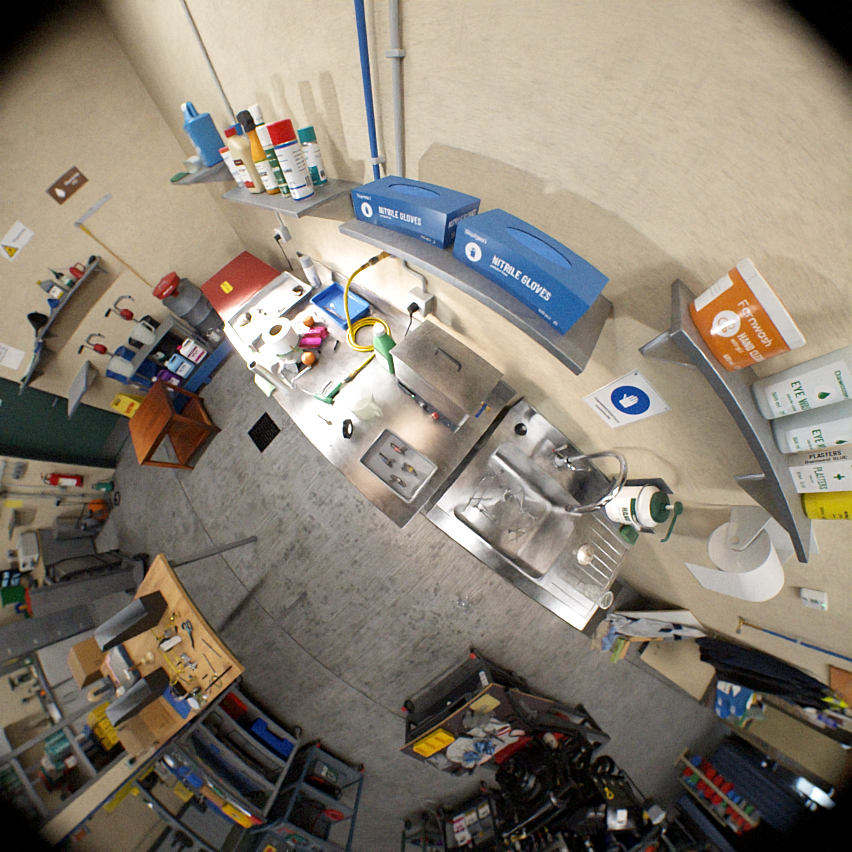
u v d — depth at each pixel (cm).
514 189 26.1
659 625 94.3
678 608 87.8
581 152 14.9
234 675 50.5
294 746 73.7
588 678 111.9
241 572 138.9
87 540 111.3
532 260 22.6
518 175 23.5
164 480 154.9
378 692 114.4
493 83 11.8
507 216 26.0
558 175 19.8
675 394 31.0
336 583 143.0
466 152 24.2
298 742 78.7
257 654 116.7
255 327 97.5
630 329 31.4
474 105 15.9
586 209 21.5
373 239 32.6
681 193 10.4
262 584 137.8
